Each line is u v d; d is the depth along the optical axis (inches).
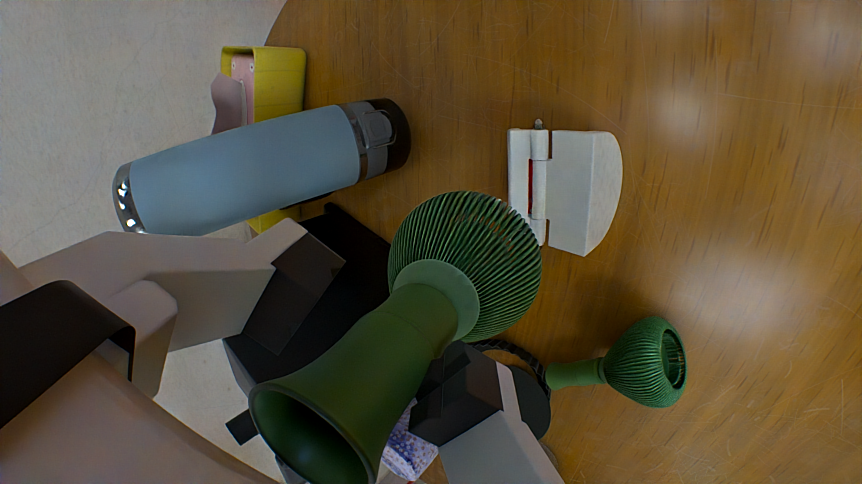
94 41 12.60
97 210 15.57
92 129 14.17
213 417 25.65
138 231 6.91
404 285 3.69
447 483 20.46
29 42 9.73
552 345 10.95
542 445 12.57
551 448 12.64
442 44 9.64
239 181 8.25
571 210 6.89
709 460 7.81
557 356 10.95
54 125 12.15
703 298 7.13
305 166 9.26
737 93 5.19
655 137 6.87
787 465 5.93
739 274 6.31
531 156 7.12
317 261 2.08
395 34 10.56
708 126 5.91
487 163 10.27
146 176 6.91
